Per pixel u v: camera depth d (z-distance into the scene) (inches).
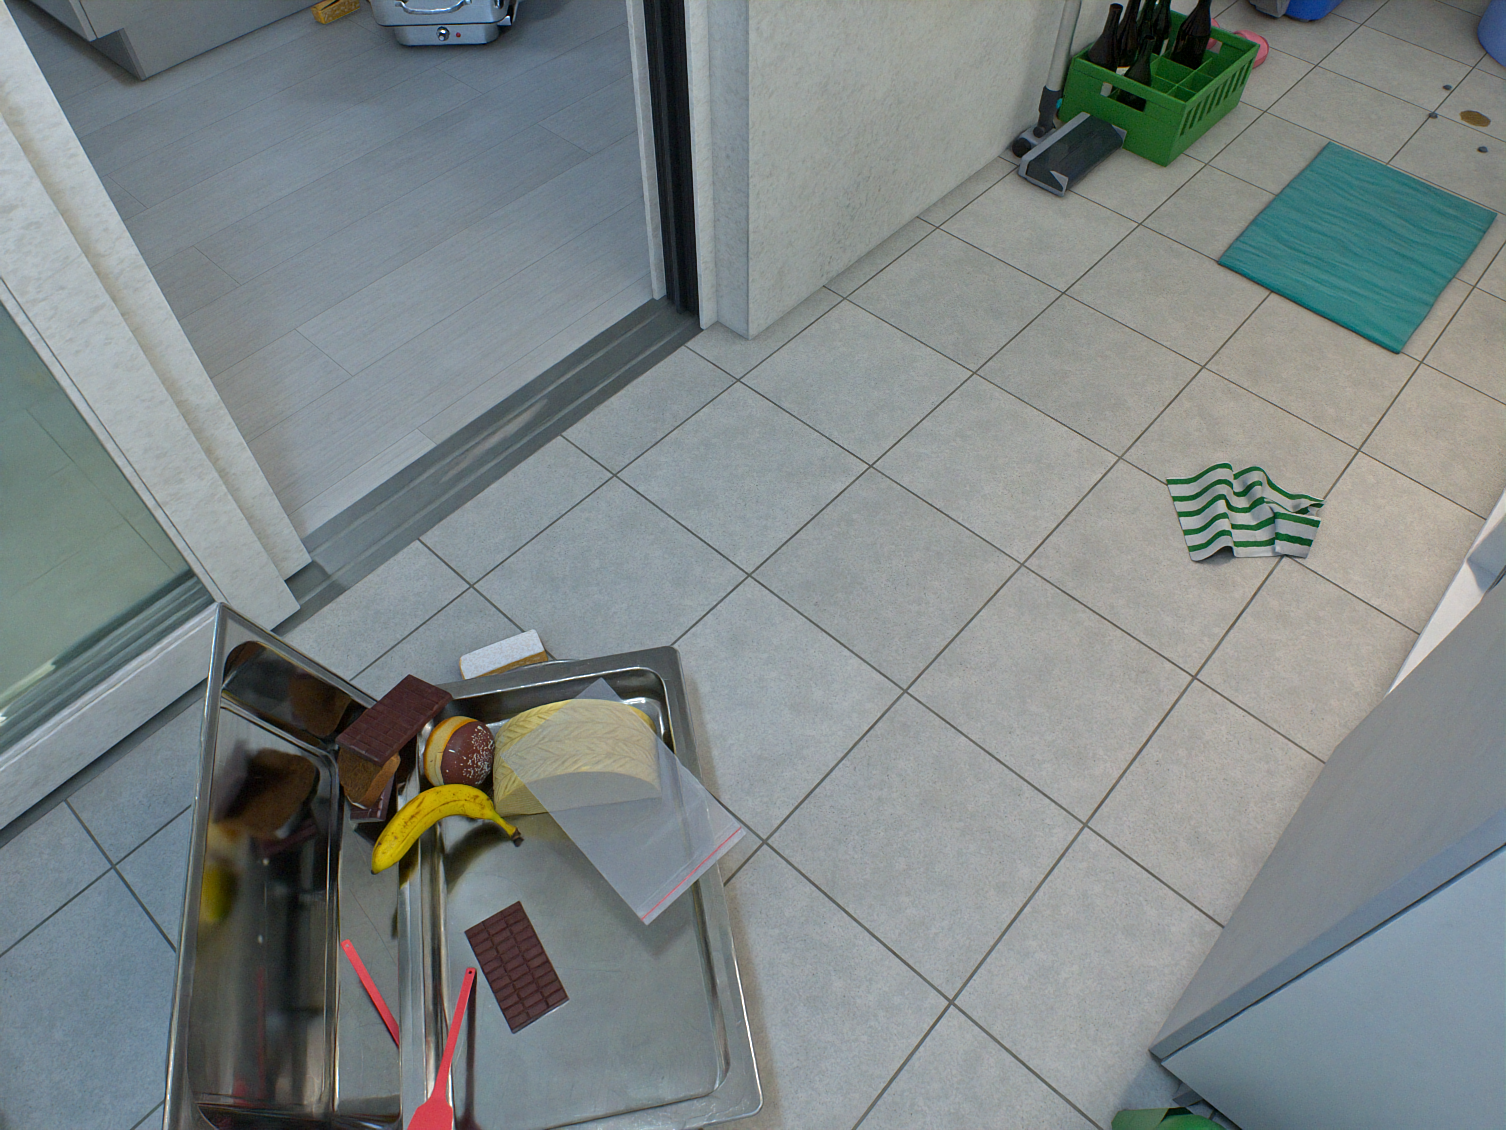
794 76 62.35
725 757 56.10
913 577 63.16
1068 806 54.52
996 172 88.11
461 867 47.76
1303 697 58.38
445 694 49.51
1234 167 89.07
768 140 63.96
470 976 44.55
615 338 75.27
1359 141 91.90
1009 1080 46.67
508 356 74.35
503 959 44.88
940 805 54.54
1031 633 60.84
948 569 63.52
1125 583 62.98
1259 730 57.16
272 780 45.88
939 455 68.99
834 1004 48.63
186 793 54.56
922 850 53.09
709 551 64.22
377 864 43.71
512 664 58.16
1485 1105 30.31
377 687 58.45
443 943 45.66
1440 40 103.43
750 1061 40.70
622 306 77.58
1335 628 61.13
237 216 84.15
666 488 67.17
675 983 44.80
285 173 87.71
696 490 67.09
